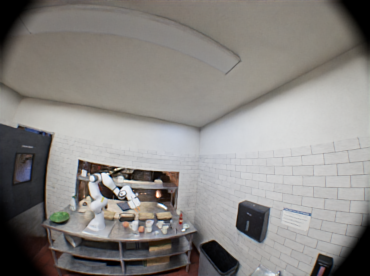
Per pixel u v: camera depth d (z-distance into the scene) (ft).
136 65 2.106
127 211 3.967
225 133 4.394
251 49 1.446
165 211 4.726
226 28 1.173
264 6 0.644
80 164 3.647
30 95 2.164
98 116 4.362
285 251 0.938
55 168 2.739
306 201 1.121
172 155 5.617
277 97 2.274
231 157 3.789
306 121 1.496
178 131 6.121
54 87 2.252
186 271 2.471
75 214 2.249
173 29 1.158
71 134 3.517
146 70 2.297
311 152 1.315
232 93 2.991
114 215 3.194
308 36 0.701
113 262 1.900
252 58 1.640
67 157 3.199
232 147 3.846
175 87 2.995
